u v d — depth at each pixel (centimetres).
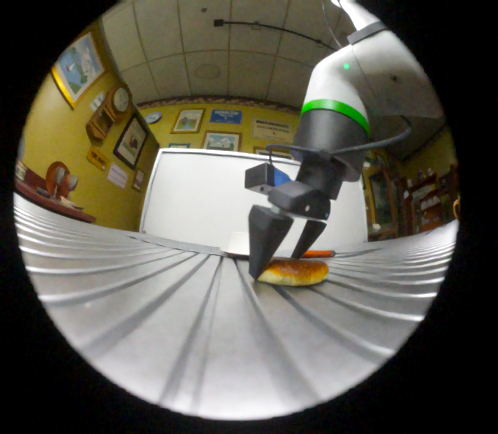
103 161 73.2
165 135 161.3
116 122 77.5
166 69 132.5
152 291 7.8
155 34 70.0
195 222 72.6
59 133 24.5
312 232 19.1
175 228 70.7
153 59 109.2
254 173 20.6
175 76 147.9
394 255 13.4
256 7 48.2
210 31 84.3
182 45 99.1
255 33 86.5
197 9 48.3
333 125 10.7
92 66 24.3
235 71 146.0
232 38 95.8
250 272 14.8
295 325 5.1
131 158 109.7
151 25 52.8
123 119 85.0
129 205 114.9
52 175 24.8
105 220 80.0
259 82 160.8
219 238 71.0
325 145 11.2
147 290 7.6
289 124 177.7
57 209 17.3
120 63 91.4
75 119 34.5
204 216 73.9
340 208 80.6
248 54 118.3
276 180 19.6
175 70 137.5
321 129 11.5
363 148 8.0
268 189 21.3
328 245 72.6
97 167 67.8
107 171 80.0
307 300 8.4
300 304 8.1
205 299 9.2
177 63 126.4
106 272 7.2
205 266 20.8
